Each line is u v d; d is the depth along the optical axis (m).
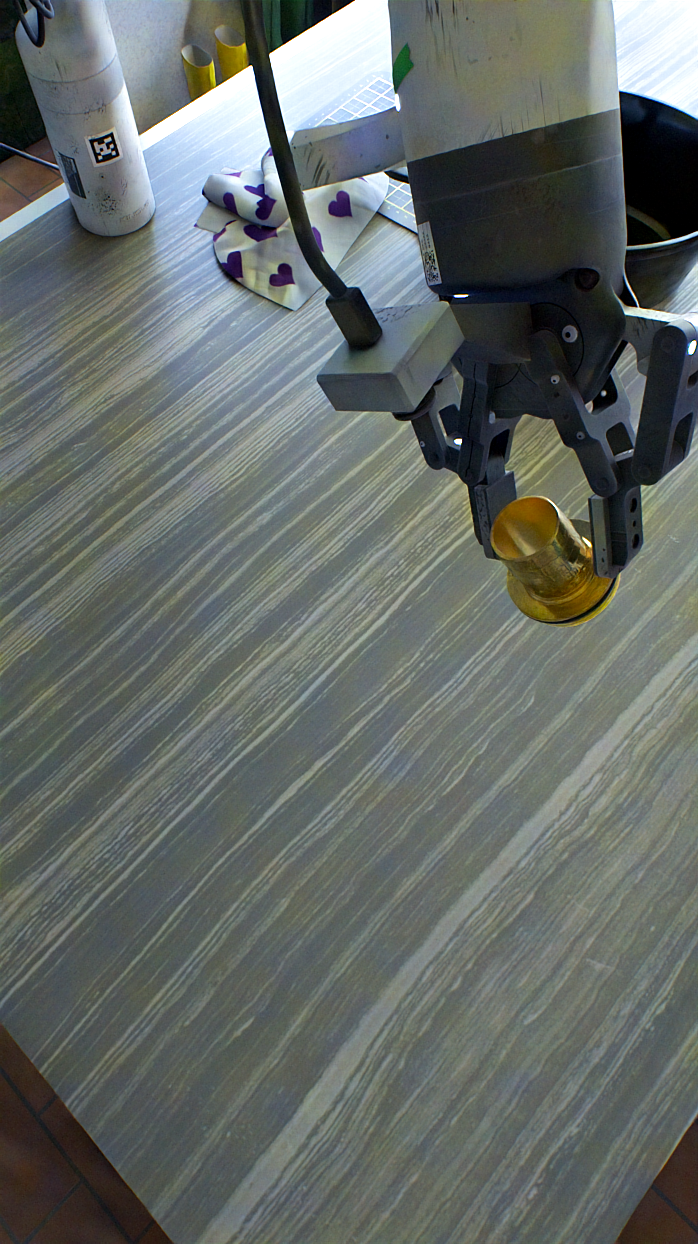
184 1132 0.551
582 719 0.674
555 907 0.610
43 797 0.653
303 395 0.830
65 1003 0.587
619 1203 0.529
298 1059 0.569
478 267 0.283
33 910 0.615
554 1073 0.562
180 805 0.648
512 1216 0.527
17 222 0.956
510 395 0.330
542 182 0.265
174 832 0.639
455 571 0.737
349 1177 0.538
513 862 0.625
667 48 1.080
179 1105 0.557
